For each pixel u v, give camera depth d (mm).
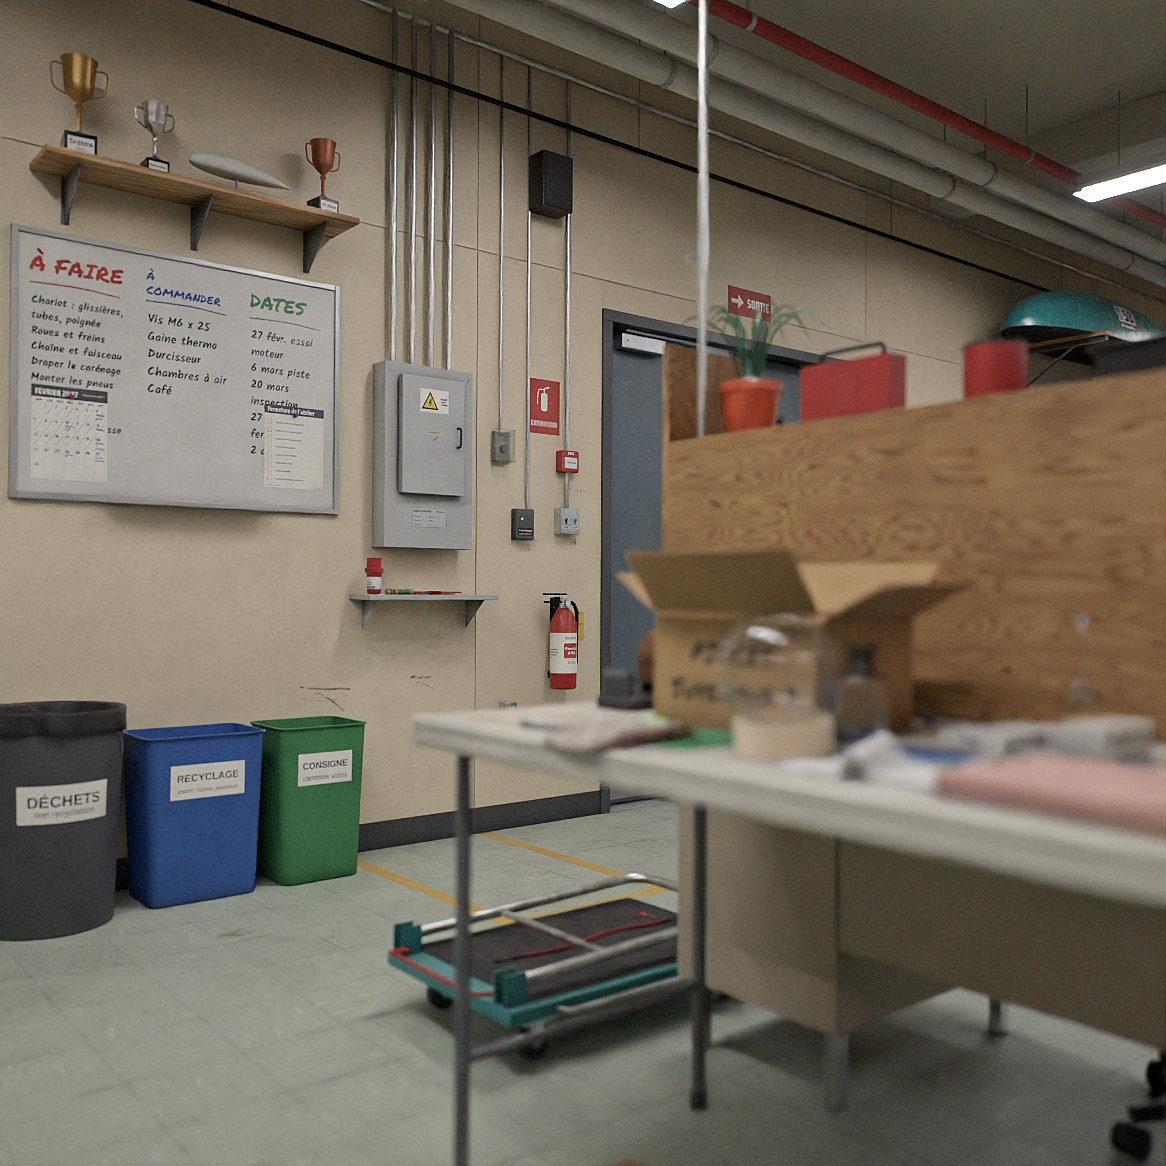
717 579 1510
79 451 3343
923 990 2128
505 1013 2107
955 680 1741
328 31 3875
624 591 4862
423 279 4116
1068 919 1637
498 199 4329
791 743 1263
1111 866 874
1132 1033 1563
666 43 3950
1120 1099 2045
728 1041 2300
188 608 3564
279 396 3745
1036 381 6886
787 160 5365
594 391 4635
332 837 3567
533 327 4436
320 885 3498
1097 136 5428
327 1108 1993
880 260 5880
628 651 4876
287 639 3777
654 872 3683
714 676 1561
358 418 3947
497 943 2506
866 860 1917
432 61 4097
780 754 1265
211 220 3613
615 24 3815
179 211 3548
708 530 2163
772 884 2075
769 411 2204
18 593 3250
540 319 4458
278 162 3759
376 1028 2358
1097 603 1567
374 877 3599
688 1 3595
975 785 1019
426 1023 2387
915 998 2111
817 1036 2328
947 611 1753
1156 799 913
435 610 4147
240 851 3375
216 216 3624
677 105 4941
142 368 3461
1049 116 5476
